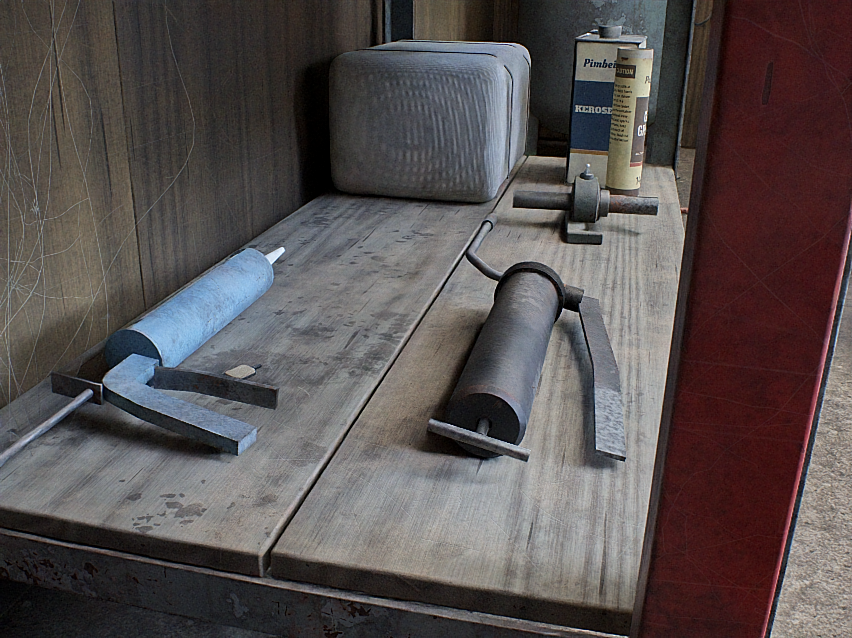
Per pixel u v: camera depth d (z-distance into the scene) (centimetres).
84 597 78.5
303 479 58.7
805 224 19.9
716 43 19.8
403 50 130.8
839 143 19.1
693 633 24.7
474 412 59.9
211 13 100.9
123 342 69.2
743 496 22.8
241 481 58.3
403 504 56.0
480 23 275.7
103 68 81.1
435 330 83.8
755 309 20.9
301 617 51.5
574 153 141.6
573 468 60.4
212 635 74.4
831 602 79.3
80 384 63.8
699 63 288.3
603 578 49.2
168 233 96.6
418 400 69.8
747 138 19.5
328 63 141.9
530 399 62.1
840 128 18.9
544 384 73.0
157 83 90.9
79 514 54.2
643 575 26.1
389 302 91.0
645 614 24.9
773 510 22.7
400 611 49.5
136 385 64.6
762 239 20.2
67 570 55.0
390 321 85.9
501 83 123.1
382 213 125.2
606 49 134.2
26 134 71.5
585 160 141.4
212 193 106.2
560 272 101.0
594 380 69.5
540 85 245.4
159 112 92.0
